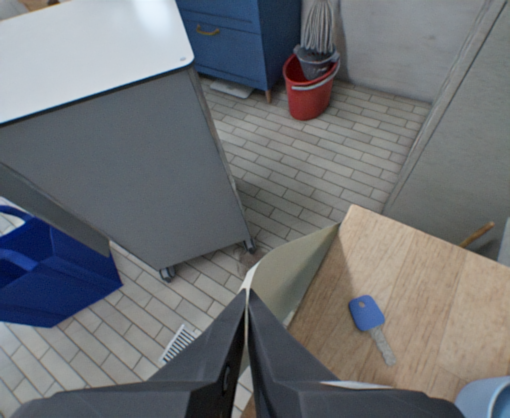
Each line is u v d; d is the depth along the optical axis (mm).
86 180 646
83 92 478
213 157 711
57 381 1062
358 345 211
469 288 221
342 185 1341
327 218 1263
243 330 103
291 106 1547
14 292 904
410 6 1247
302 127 1571
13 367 1108
